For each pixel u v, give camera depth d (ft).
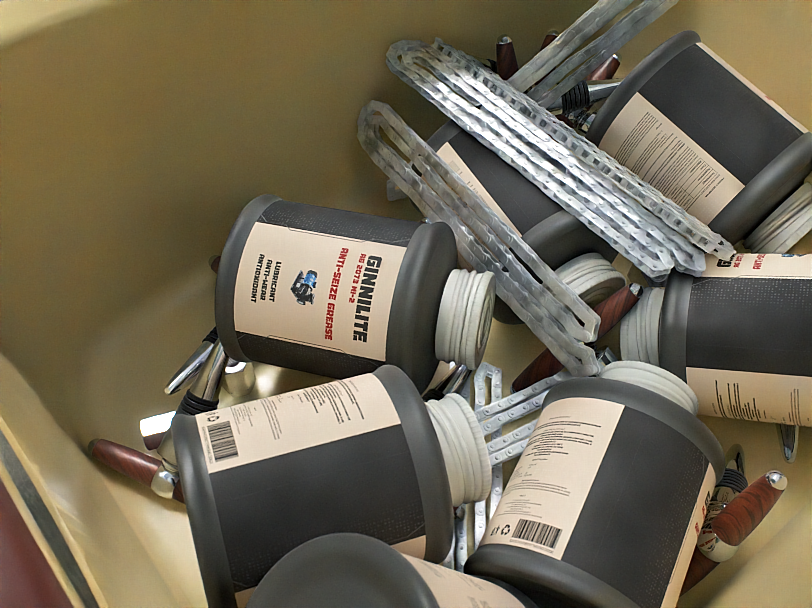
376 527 1.023
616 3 1.559
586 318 1.248
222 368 1.351
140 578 1.091
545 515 1.090
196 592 1.302
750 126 1.379
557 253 1.378
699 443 1.159
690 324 1.283
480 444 1.125
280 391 1.503
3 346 1.239
